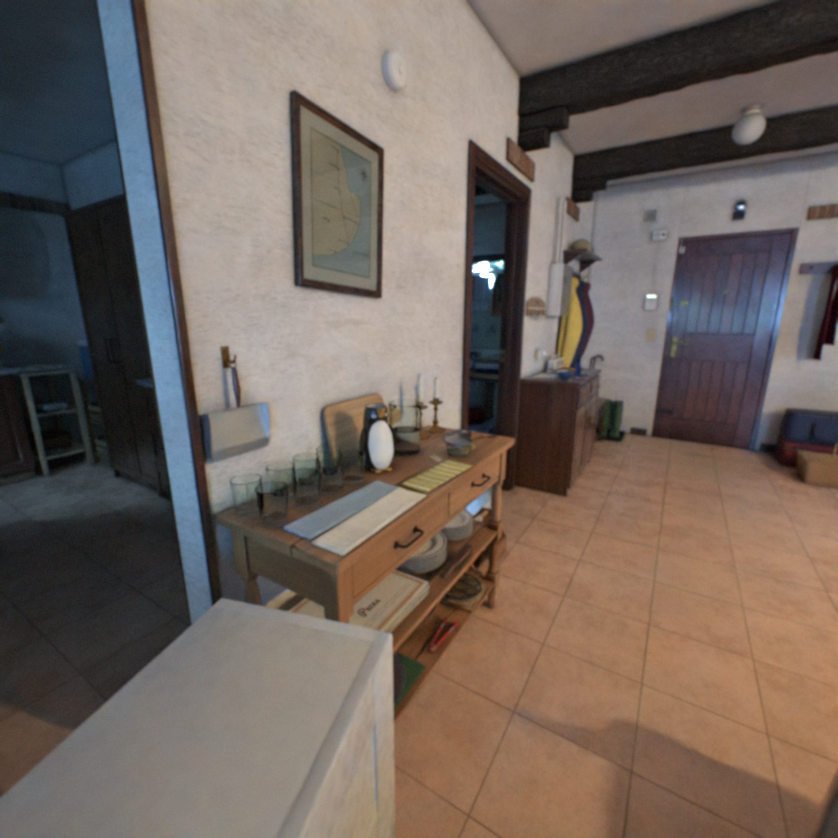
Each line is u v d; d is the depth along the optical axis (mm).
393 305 1637
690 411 4378
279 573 1030
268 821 451
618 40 2066
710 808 1127
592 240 4531
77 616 1853
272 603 1299
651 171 3326
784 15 1790
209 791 479
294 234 1188
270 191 1109
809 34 1764
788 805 1134
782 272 3774
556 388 2953
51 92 2537
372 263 1482
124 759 514
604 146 3353
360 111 1352
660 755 1263
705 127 3018
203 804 467
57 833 440
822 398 3803
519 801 1144
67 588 2045
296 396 1275
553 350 3783
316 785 485
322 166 1233
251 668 647
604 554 2331
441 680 1525
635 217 4281
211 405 1044
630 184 4247
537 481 3170
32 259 3662
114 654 1644
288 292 1200
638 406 4620
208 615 762
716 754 1266
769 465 3719
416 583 1374
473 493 1510
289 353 1232
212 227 989
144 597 1978
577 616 1850
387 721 723
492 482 1678
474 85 1958
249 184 1055
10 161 3470
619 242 4401
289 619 752
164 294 935
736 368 4100
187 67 899
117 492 3164
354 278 1413
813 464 3238
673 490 3188
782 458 3712
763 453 4045
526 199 2711
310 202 1213
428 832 1076
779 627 1783
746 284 3932
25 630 1771
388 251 1567
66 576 2139
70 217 2911
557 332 3822
